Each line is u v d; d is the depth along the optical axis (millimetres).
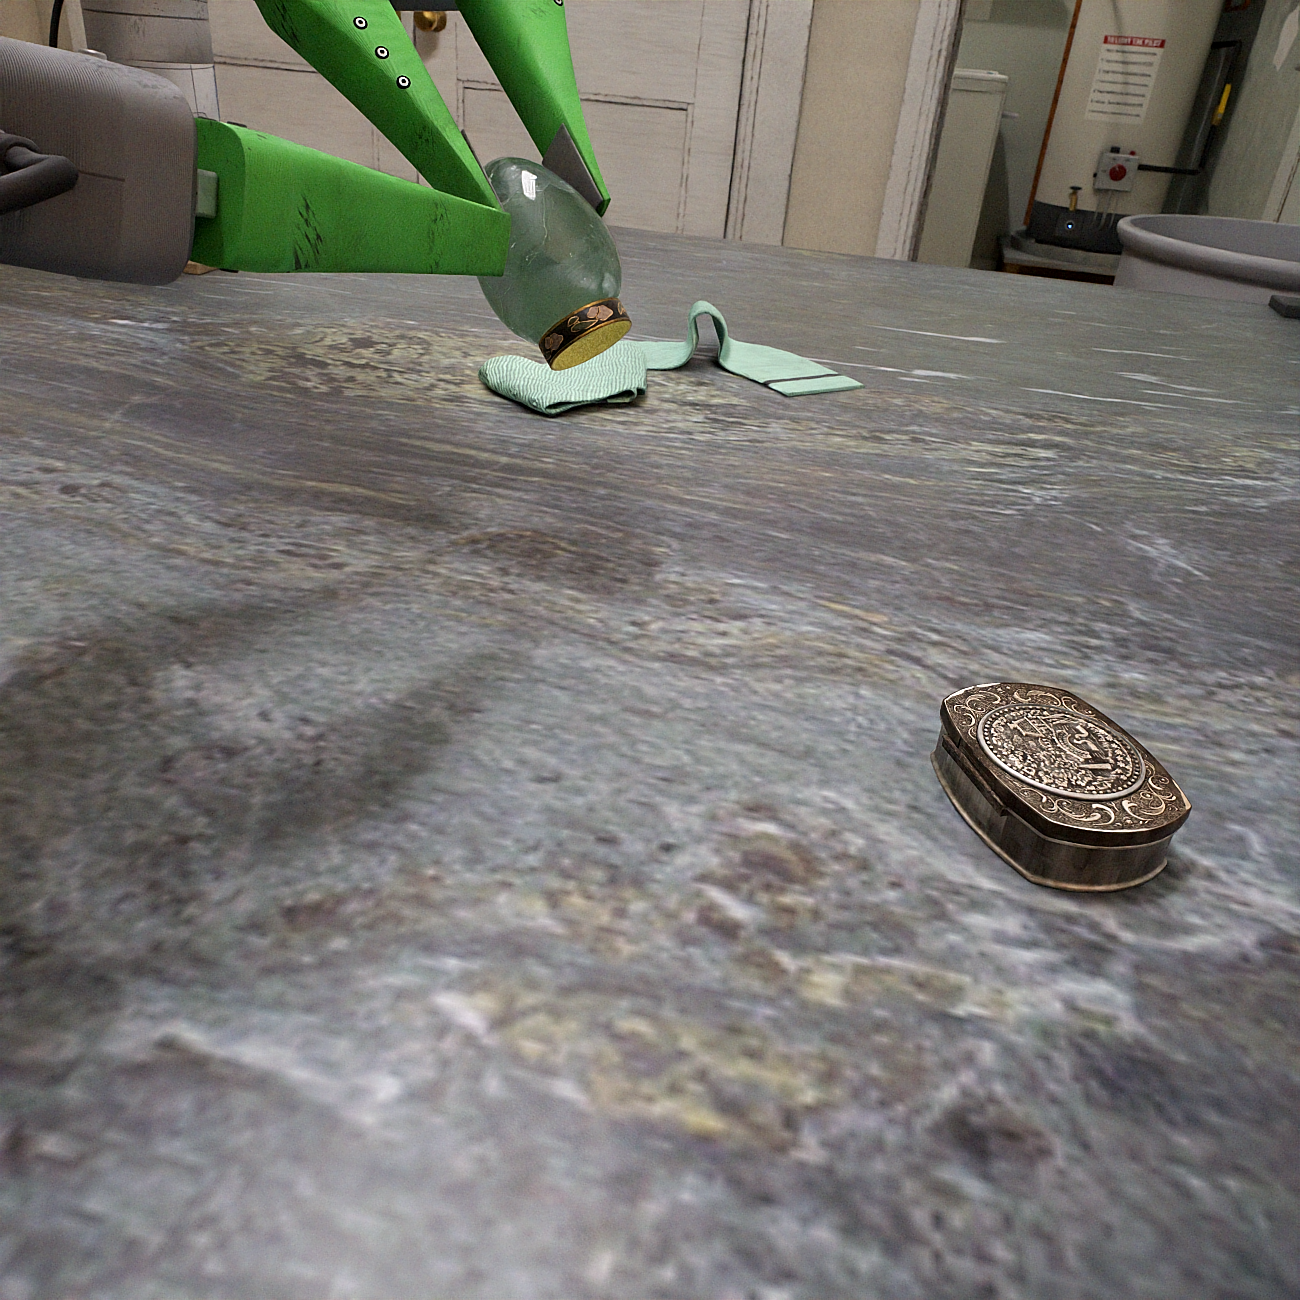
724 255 1140
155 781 305
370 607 405
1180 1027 255
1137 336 943
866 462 594
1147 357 874
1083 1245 206
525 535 473
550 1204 205
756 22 1892
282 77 2167
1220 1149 227
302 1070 226
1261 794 343
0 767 306
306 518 471
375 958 255
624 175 2091
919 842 308
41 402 574
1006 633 427
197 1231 195
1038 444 647
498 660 378
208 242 249
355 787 310
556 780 320
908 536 506
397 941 260
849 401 696
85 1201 198
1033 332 924
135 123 224
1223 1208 215
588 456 567
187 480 497
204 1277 188
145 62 814
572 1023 242
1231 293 1499
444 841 293
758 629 414
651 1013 247
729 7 1909
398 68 380
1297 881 306
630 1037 240
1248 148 3459
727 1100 228
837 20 1877
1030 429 673
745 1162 216
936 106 1886
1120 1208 213
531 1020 242
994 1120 229
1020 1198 213
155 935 256
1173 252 1538
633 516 501
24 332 686
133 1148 208
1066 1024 253
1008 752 312
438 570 436
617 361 675
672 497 526
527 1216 202
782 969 262
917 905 285
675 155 2051
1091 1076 241
